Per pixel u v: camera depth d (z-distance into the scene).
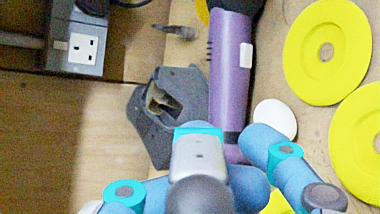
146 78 0.754
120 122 0.738
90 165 0.718
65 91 0.680
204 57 0.651
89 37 0.646
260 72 0.550
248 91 0.565
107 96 0.719
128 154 0.754
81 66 0.645
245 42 0.531
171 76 0.606
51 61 0.621
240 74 0.525
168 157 0.647
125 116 0.741
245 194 0.152
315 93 0.461
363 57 0.418
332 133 0.440
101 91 0.712
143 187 0.149
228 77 0.523
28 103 0.652
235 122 0.524
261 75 0.548
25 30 0.637
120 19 0.715
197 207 0.090
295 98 0.499
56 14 0.616
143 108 0.640
